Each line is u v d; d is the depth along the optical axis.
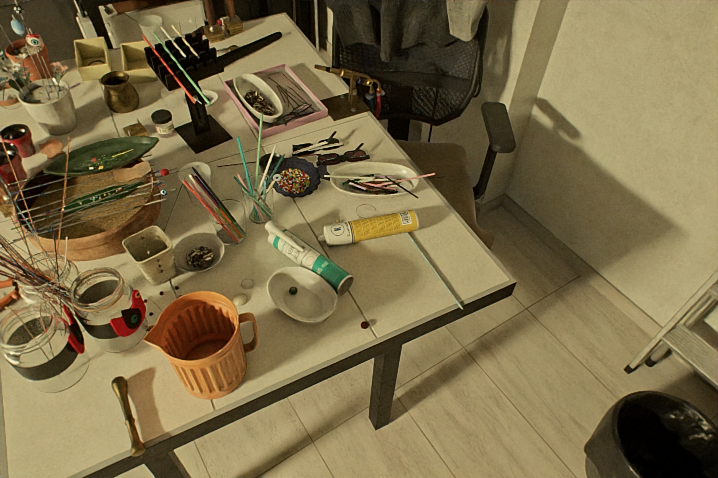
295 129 1.487
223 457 1.634
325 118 1.523
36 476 0.883
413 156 1.866
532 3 1.630
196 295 0.935
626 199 1.798
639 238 1.818
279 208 1.287
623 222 1.846
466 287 1.144
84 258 1.111
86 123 1.485
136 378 0.995
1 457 0.902
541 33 1.712
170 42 1.291
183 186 1.330
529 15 1.657
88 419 0.944
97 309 0.925
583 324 1.966
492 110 1.714
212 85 1.618
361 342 1.052
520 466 1.633
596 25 1.637
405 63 1.748
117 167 1.195
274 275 1.111
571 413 1.745
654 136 1.622
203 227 1.243
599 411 1.752
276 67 1.649
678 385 1.818
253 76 1.577
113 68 1.664
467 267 1.179
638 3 1.505
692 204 1.608
